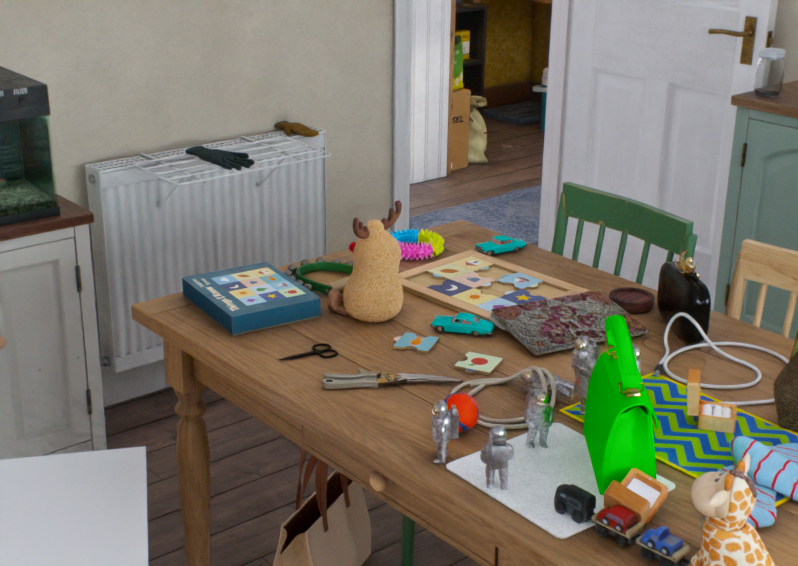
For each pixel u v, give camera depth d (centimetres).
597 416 191.6
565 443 200.6
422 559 303.3
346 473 217.8
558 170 486.4
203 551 270.6
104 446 342.0
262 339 238.3
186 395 255.9
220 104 374.3
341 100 402.9
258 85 381.0
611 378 190.6
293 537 287.2
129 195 349.5
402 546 297.4
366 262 241.1
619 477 184.8
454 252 285.2
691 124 432.0
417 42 572.5
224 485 334.6
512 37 738.8
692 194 438.4
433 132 594.8
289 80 387.7
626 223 281.7
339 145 407.6
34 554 213.4
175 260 365.6
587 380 205.1
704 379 224.3
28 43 332.1
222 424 366.7
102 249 350.8
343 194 414.6
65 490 232.5
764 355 234.4
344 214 417.4
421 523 203.7
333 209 413.7
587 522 179.1
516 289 262.4
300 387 219.2
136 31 350.4
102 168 344.3
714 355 234.1
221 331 241.6
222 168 341.9
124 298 358.4
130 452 245.7
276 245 387.1
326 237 398.8
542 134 686.3
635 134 451.5
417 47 573.4
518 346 236.7
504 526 178.4
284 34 381.8
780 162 372.7
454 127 610.9
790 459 193.8
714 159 429.1
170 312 250.1
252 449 352.9
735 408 208.0
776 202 376.3
